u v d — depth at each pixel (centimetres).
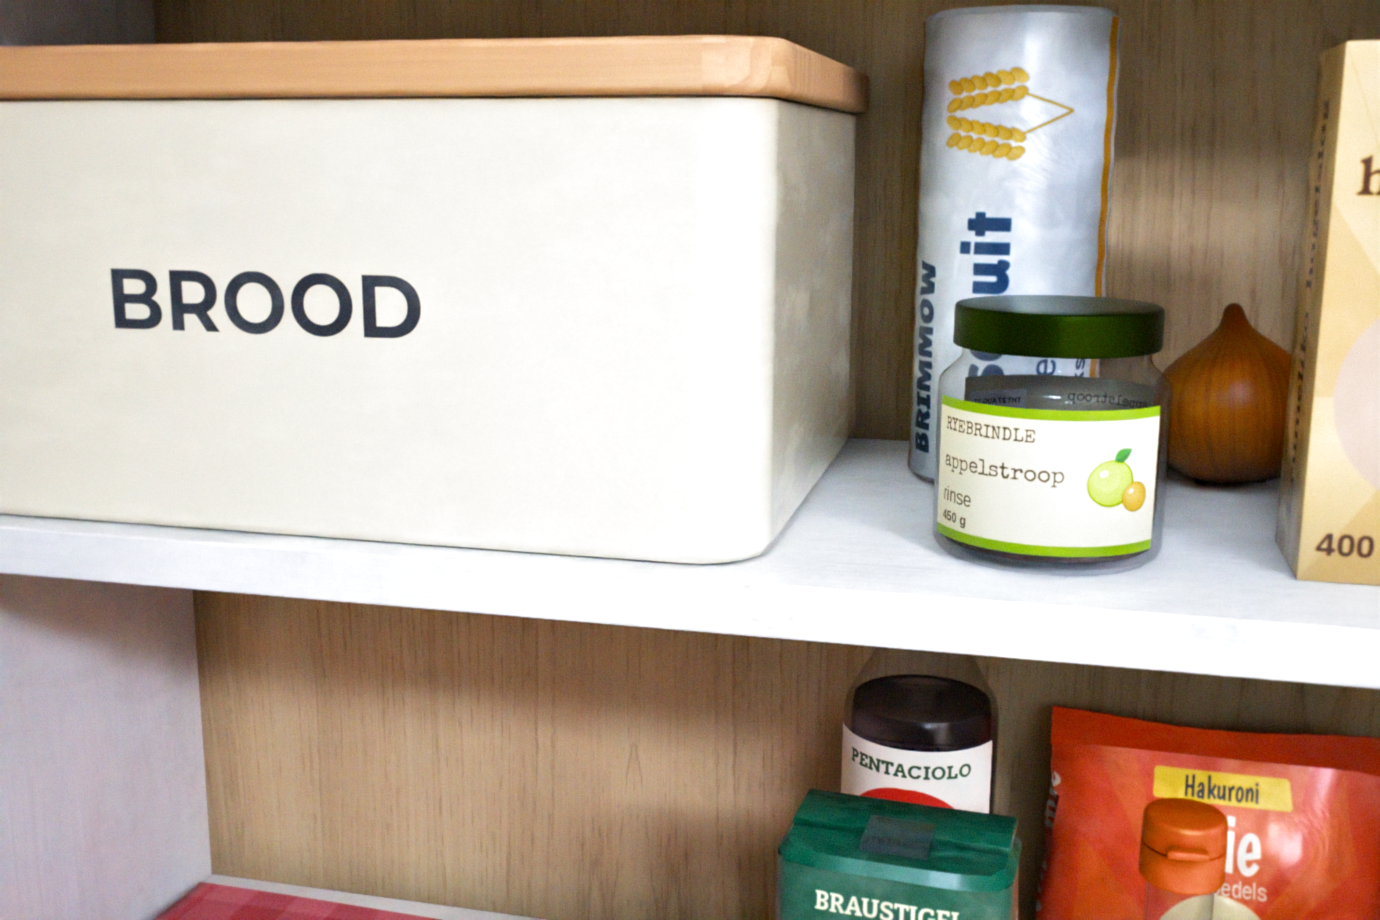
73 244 51.5
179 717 81.3
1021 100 55.9
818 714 74.2
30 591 68.7
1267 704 68.6
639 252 46.5
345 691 80.8
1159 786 65.7
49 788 70.8
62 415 53.0
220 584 51.6
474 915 80.7
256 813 83.8
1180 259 65.7
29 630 68.8
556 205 46.9
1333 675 42.8
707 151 45.4
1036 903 67.9
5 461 54.0
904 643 45.9
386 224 48.5
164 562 52.0
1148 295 66.3
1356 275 44.9
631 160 46.0
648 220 46.3
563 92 45.7
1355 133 44.2
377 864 82.5
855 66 67.5
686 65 44.5
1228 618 43.3
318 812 82.8
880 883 50.9
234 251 50.0
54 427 53.2
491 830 80.2
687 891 78.0
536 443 48.7
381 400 49.8
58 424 53.2
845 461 65.3
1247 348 58.6
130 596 76.3
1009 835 52.6
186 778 82.3
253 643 81.6
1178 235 65.5
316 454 50.8
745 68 44.5
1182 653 43.8
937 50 57.8
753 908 77.3
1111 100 57.5
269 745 82.7
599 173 46.4
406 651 79.3
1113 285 66.6
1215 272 65.4
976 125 56.8
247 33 74.5
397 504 50.4
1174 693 69.6
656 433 47.6
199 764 83.6
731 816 76.5
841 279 62.7
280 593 51.0
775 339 48.3
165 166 50.1
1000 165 56.6
